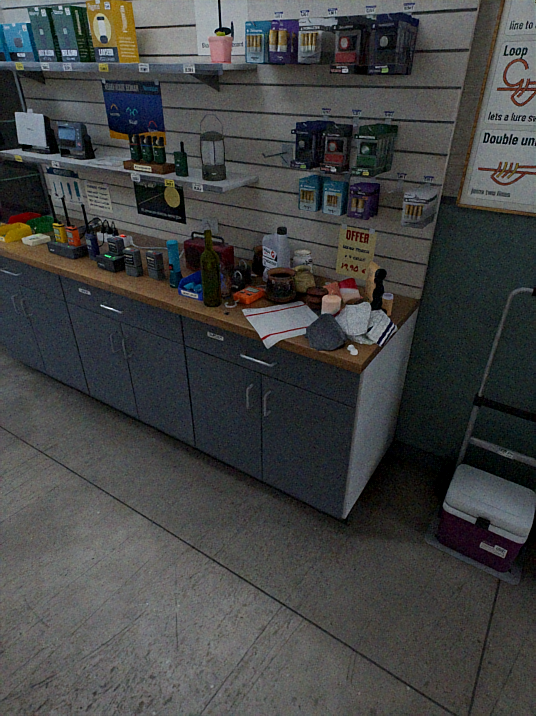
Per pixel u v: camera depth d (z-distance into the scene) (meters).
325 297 1.708
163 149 2.079
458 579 1.825
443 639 1.636
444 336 1.951
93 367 2.501
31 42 2.186
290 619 1.691
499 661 1.579
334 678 1.532
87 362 2.513
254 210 2.163
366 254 1.945
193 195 2.316
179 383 2.130
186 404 2.175
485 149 1.564
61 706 1.469
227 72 1.925
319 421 1.741
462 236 1.735
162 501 2.147
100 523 2.045
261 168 2.037
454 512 1.820
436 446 2.226
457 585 1.804
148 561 1.888
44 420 2.641
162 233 2.558
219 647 1.611
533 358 1.793
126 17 1.935
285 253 1.909
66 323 2.447
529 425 1.924
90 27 1.956
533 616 1.707
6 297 2.687
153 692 1.499
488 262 1.726
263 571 1.850
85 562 1.886
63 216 2.961
